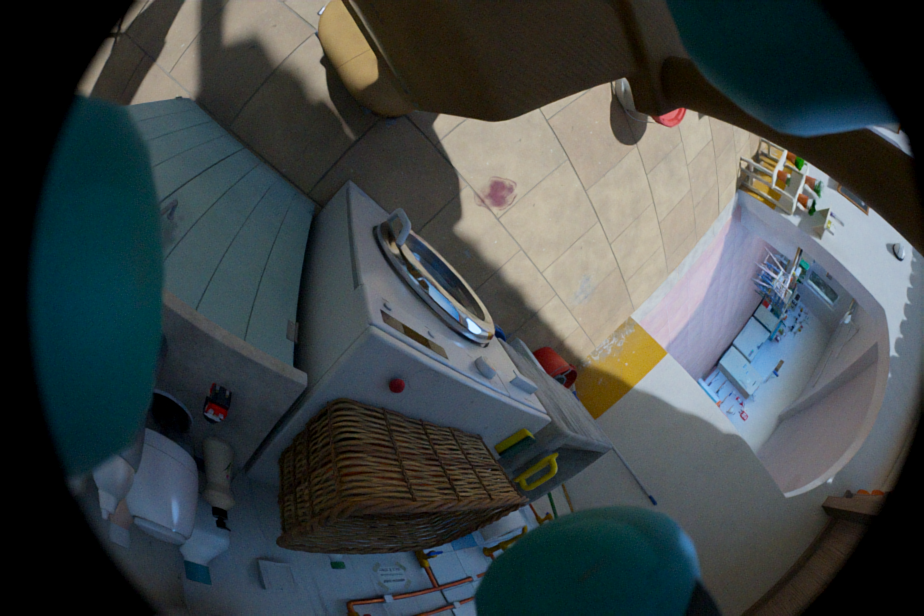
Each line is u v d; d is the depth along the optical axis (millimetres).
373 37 232
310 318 543
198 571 139
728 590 665
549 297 1813
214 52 432
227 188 494
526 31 133
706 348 4660
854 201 995
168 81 369
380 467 354
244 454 397
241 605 175
